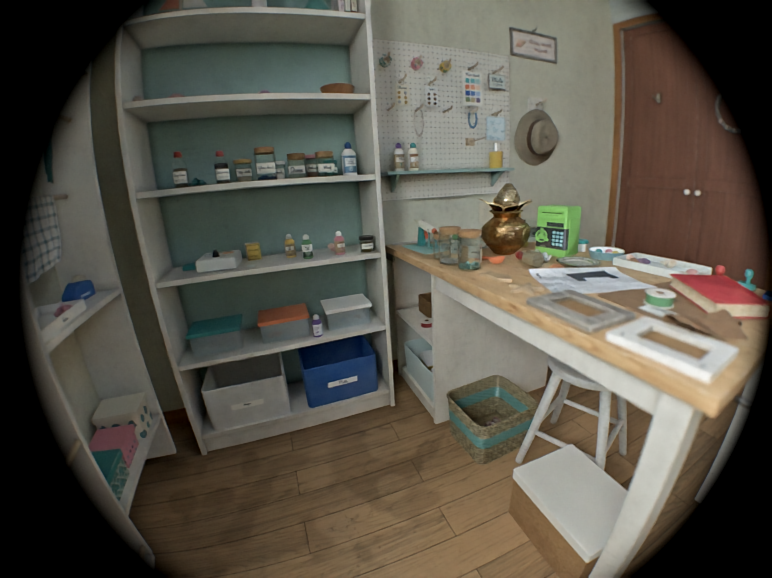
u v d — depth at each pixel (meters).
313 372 1.424
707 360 0.458
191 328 1.296
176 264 1.342
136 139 1.049
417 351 1.808
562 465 0.959
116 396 1.062
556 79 1.821
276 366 1.597
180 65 1.157
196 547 0.909
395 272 1.691
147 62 1.106
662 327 0.583
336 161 1.419
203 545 0.919
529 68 1.738
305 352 1.634
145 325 1.369
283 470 1.244
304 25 1.138
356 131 1.448
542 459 0.992
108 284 0.976
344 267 1.621
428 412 1.551
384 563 0.884
